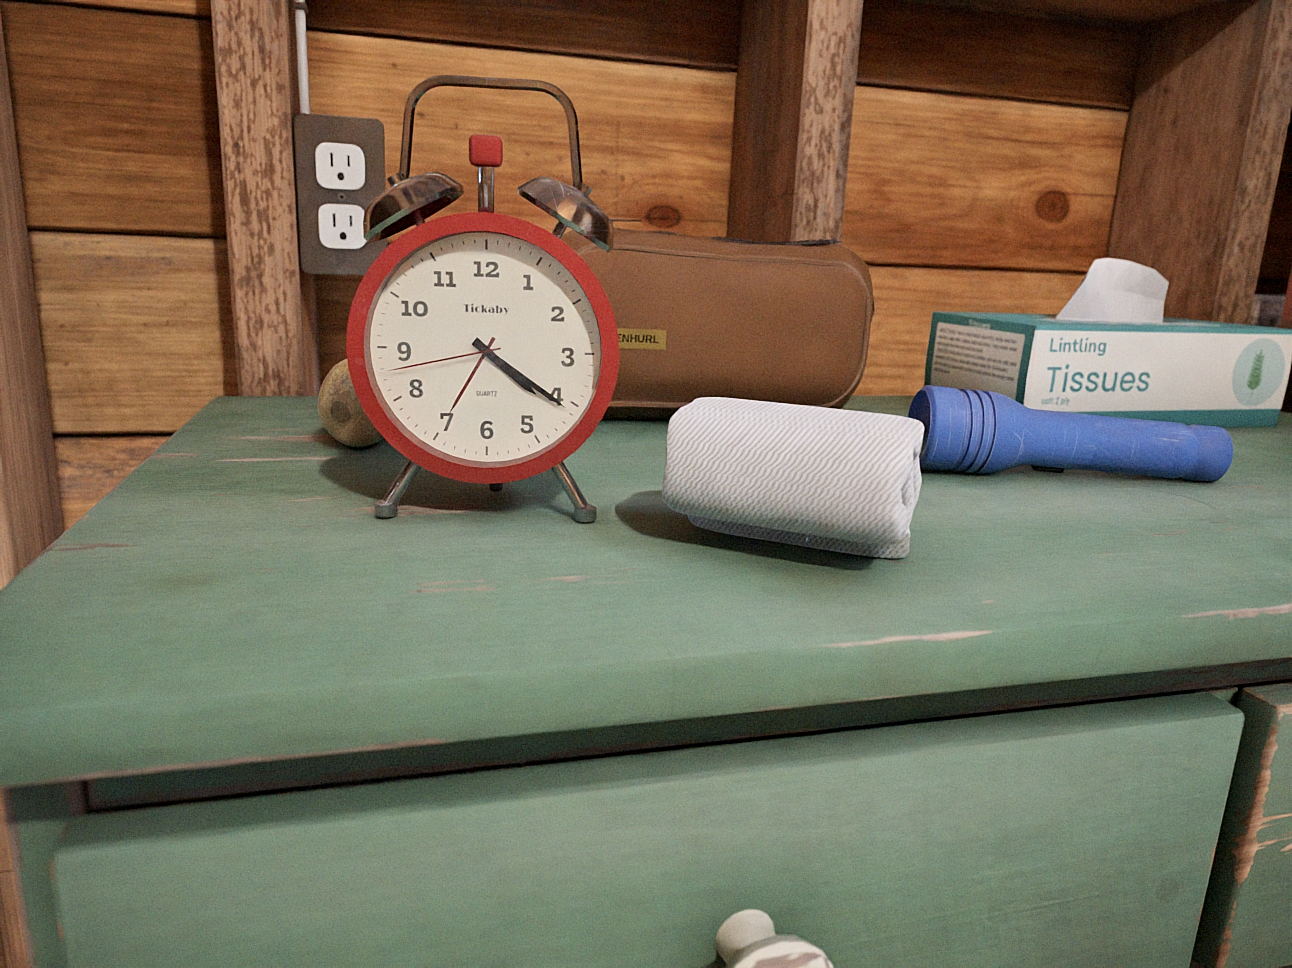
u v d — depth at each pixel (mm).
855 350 592
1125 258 936
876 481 302
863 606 295
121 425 753
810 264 578
